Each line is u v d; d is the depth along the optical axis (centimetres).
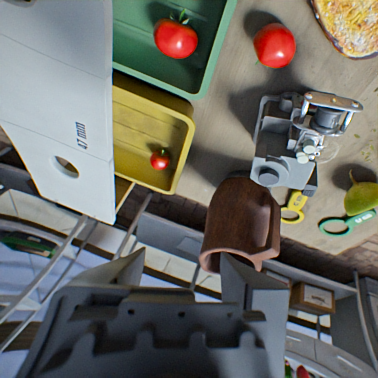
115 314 9.6
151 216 201.6
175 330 9.5
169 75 33.0
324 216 54.3
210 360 9.1
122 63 31.7
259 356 9.4
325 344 181.8
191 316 9.7
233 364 9.2
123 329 9.2
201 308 9.8
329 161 42.8
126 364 8.7
